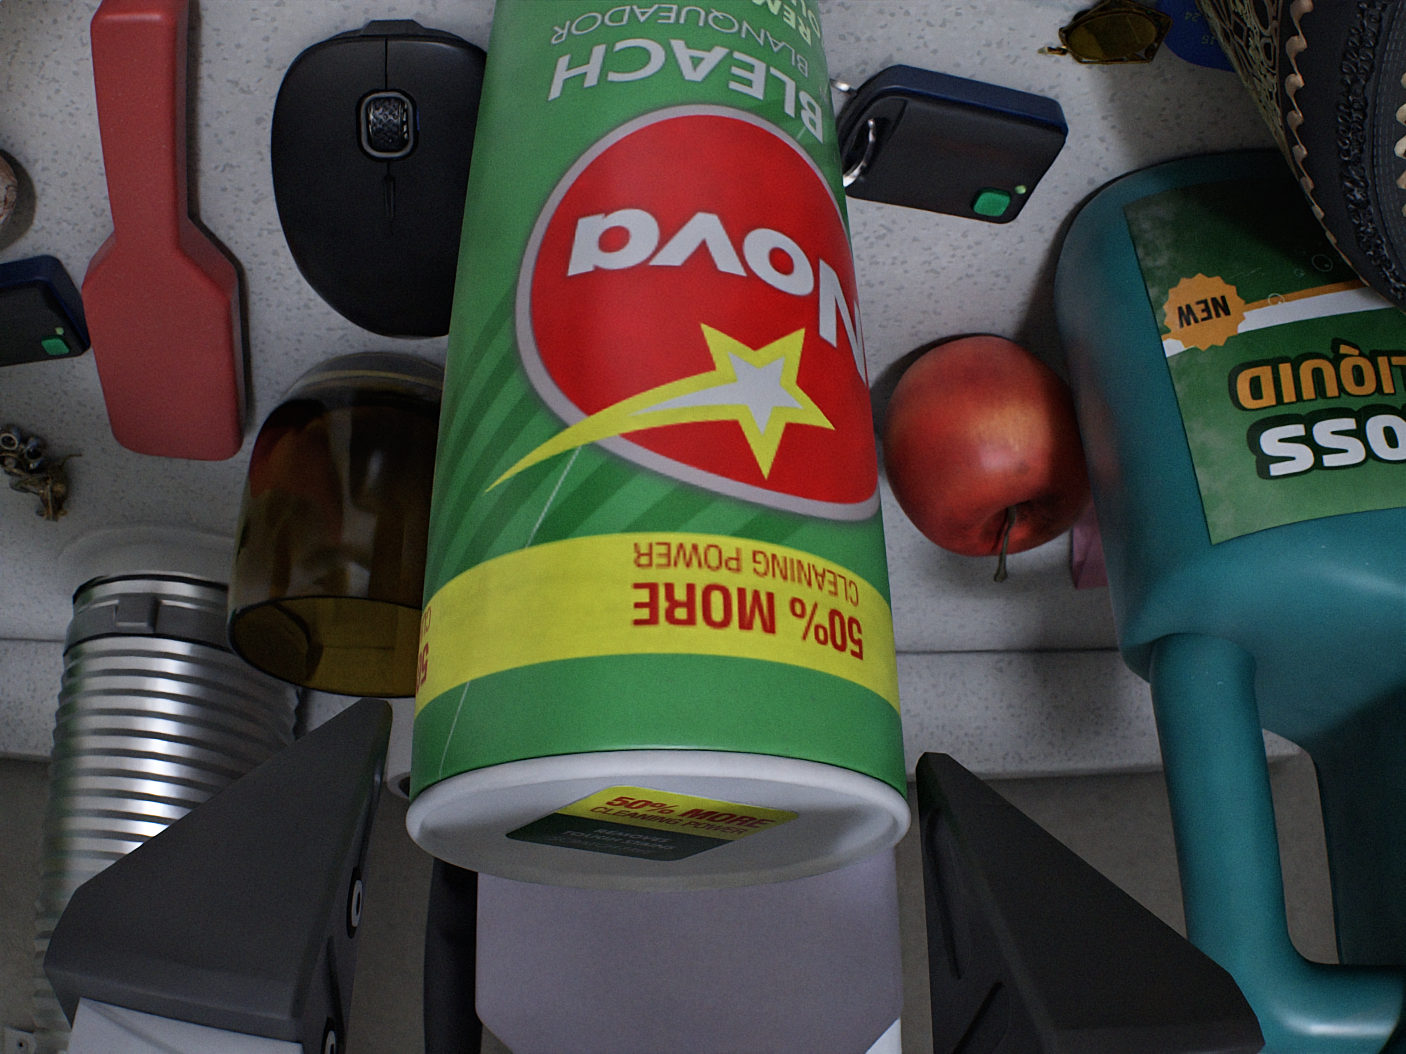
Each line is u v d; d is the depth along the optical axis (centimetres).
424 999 37.1
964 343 34.6
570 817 15.8
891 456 35.0
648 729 13.6
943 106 26.2
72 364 35.4
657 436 15.3
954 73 26.7
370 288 29.4
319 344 35.4
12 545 46.1
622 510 14.9
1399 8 14.0
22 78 24.5
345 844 12.6
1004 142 26.9
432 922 38.0
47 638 54.9
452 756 14.4
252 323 34.3
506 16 21.2
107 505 43.5
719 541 14.8
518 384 16.3
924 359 35.0
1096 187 30.0
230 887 11.4
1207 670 25.3
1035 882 13.6
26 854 51.8
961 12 25.0
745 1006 23.8
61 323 31.7
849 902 25.8
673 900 24.6
